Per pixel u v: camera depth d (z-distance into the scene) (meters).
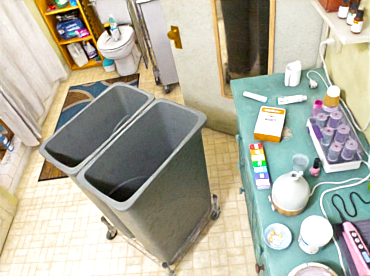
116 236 1.819
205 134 2.281
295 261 0.790
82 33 2.974
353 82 1.086
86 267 1.709
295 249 0.812
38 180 2.223
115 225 1.615
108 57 2.712
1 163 2.219
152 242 1.248
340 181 0.930
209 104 2.089
